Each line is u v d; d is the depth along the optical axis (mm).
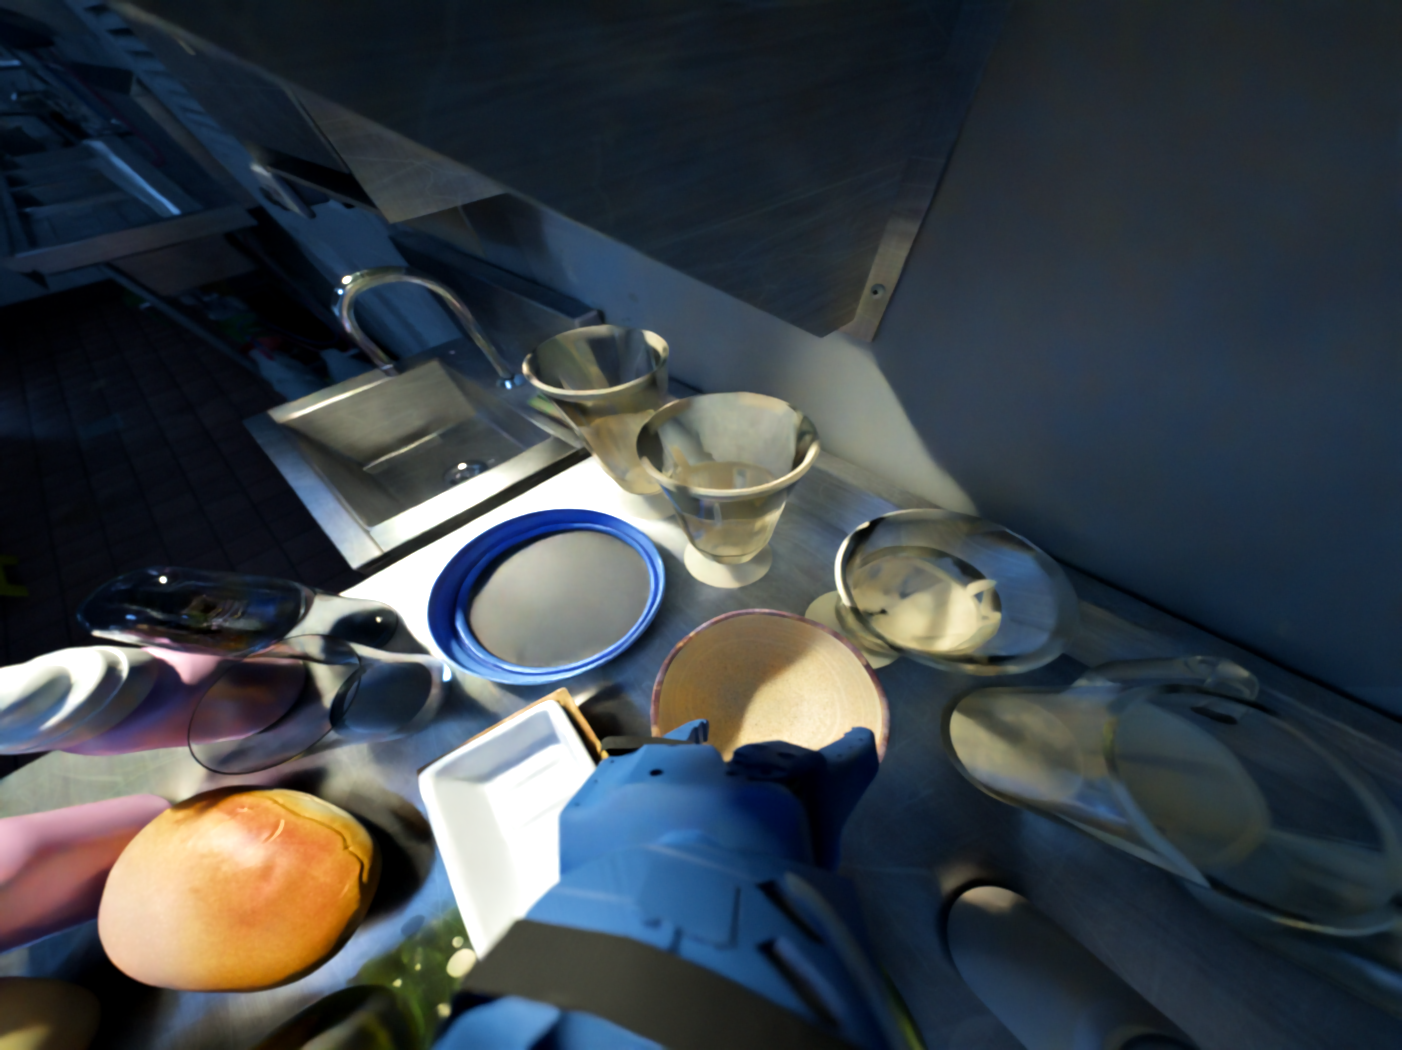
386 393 619
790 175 119
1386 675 181
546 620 315
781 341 261
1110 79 110
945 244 163
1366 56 87
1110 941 201
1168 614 222
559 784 235
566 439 502
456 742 272
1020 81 120
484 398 614
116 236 959
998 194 141
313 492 473
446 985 206
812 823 120
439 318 746
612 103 80
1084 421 181
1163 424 162
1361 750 190
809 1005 63
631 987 58
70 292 2707
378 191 248
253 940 185
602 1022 59
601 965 60
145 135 1202
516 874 211
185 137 923
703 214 110
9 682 189
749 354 291
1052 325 161
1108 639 242
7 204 1194
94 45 919
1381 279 107
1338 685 199
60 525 1567
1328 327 118
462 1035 56
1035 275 152
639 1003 56
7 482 1739
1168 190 118
